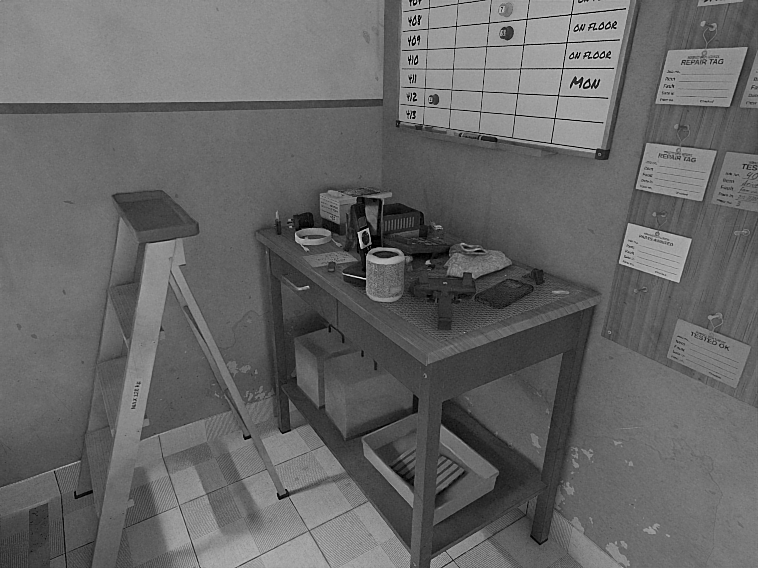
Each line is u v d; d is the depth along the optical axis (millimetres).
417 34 1537
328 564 1413
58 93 1284
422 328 1010
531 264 1356
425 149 1637
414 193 1736
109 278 1496
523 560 1433
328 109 1684
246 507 1591
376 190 1652
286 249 1445
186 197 1534
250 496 1631
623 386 1196
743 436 997
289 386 1819
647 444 1176
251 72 1513
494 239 1454
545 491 1411
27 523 1540
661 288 1050
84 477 1612
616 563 1320
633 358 1159
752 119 862
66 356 1507
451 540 1234
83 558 1431
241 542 1476
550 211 1269
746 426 989
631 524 1261
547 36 1162
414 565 1182
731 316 950
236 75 1493
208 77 1455
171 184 1498
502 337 1027
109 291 1428
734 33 861
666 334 1061
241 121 1545
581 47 1098
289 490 1655
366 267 1110
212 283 1672
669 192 990
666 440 1134
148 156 1440
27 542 1480
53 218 1369
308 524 1534
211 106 1485
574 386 1275
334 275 1266
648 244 1047
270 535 1498
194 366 1741
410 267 1282
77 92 1304
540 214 1297
